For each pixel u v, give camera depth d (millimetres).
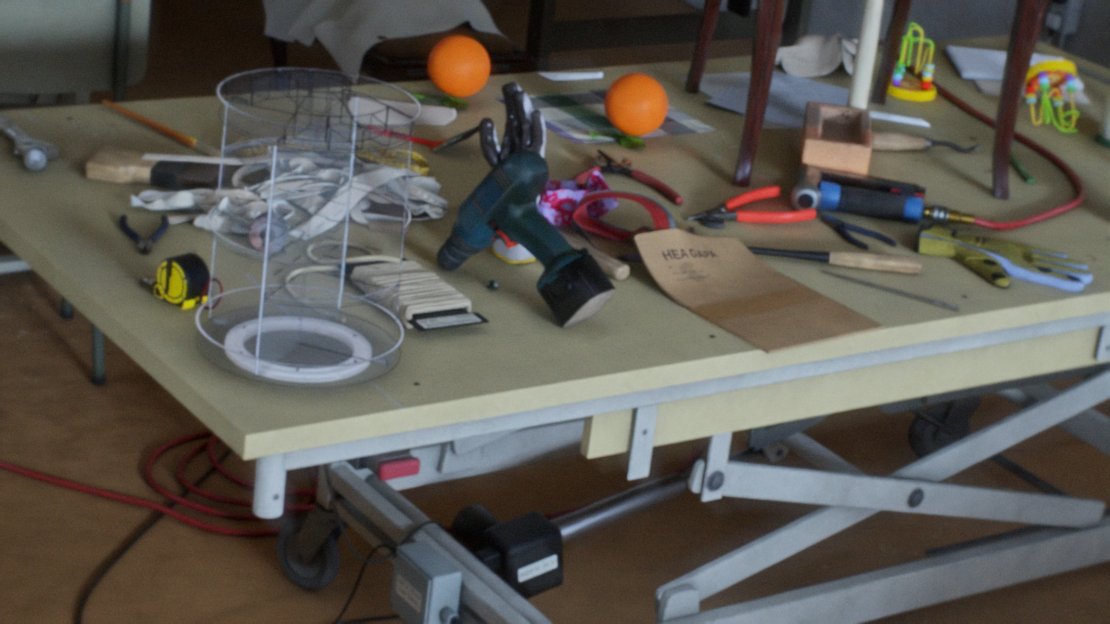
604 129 3747
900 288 3235
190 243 3071
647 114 3650
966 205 3609
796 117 3935
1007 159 3644
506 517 4240
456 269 3100
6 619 3718
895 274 3285
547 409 2854
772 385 3091
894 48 4011
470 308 2932
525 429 4013
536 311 2997
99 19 4247
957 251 3366
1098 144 3999
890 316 3131
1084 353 3437
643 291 3108
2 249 5138
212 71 6532
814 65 4210
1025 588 4232
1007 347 3334
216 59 6642
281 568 3969
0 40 4187
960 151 3860
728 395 3051
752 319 3050
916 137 3831
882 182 3570
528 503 4303
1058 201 3681
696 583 3492
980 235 3485
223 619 3792
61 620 3733
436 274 3075
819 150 3604
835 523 3620
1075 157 3913
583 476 4435
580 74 4017
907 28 7041
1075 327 3372
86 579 3861
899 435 4790
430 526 3708
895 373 3220
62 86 4261
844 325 3069
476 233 3005
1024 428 3795
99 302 2855
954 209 3584
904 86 4140
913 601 3722
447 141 3537
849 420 4829
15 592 3797
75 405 4459
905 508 3645
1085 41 6477
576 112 3813
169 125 3505
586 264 2932
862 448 4708
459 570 3487
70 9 4213
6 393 4473
